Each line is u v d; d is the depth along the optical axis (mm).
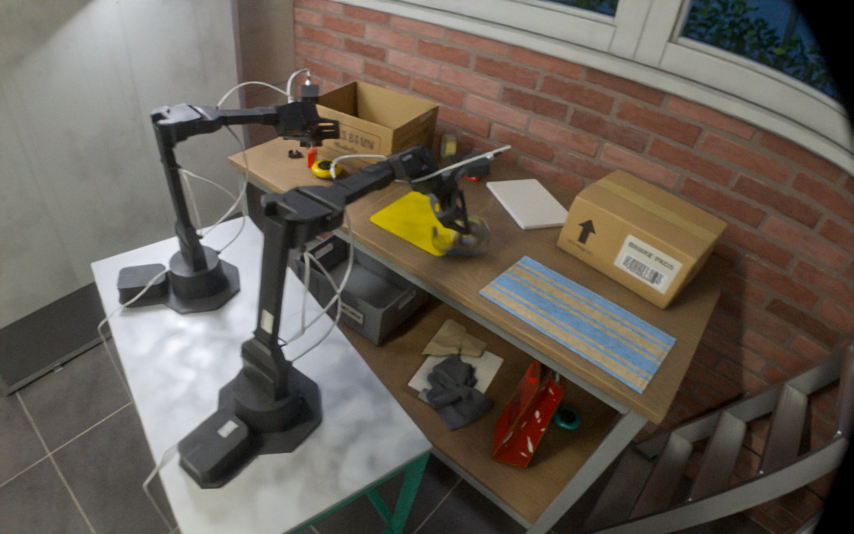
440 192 938
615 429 842
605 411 1415
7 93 1202
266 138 2040
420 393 1449
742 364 1189
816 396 1051
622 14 1056
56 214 1481
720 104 944
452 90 1480
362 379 988
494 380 1501
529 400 1099
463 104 1479
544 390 1110
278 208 696
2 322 1516
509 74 1320
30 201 1398
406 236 1100
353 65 1726
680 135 1068
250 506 787
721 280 1006
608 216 951
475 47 1355
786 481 816
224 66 1653
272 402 848
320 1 1689
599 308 930
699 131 1032
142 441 1558
